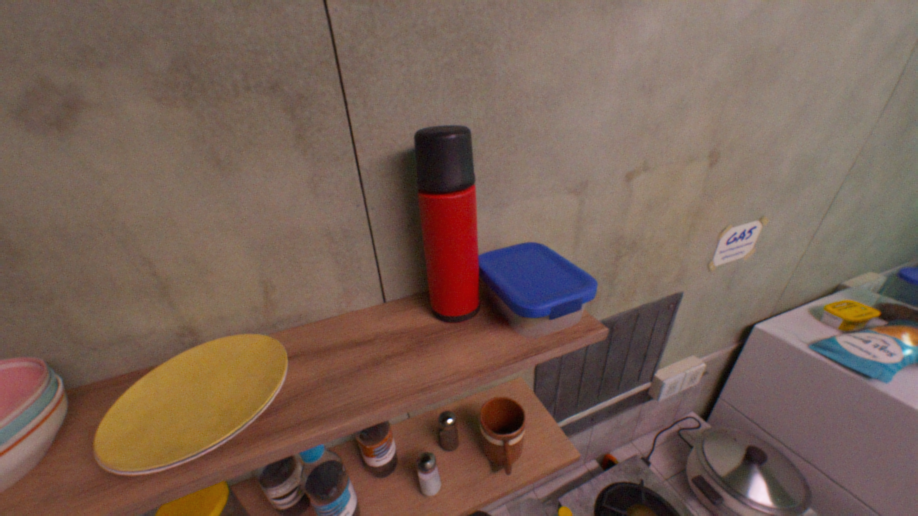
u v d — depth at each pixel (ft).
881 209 3.556
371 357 1.498
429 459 1.798
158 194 1.274
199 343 1.585
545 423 2.245
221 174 1.317
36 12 0.989
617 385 3.203
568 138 1.814
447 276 1.518
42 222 1.196
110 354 1.467
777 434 3.584
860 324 3.315
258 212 1.426
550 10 1.487
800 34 2.079
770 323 3.515
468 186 1.351
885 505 2.949
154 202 1.280
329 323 1.728
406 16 1.304
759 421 3.715
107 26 1.047
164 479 1.091
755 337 3.536
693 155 2.218
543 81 1.621
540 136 1.748
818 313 3.601
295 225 1.505
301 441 1.172
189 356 1.497
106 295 1.362
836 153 2.801
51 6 0.994
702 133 2.158
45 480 1.126
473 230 1.463
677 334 3.227
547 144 1.784
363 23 1.265
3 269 1.218
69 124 1.112
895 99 2.749
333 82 1.315
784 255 3.282
